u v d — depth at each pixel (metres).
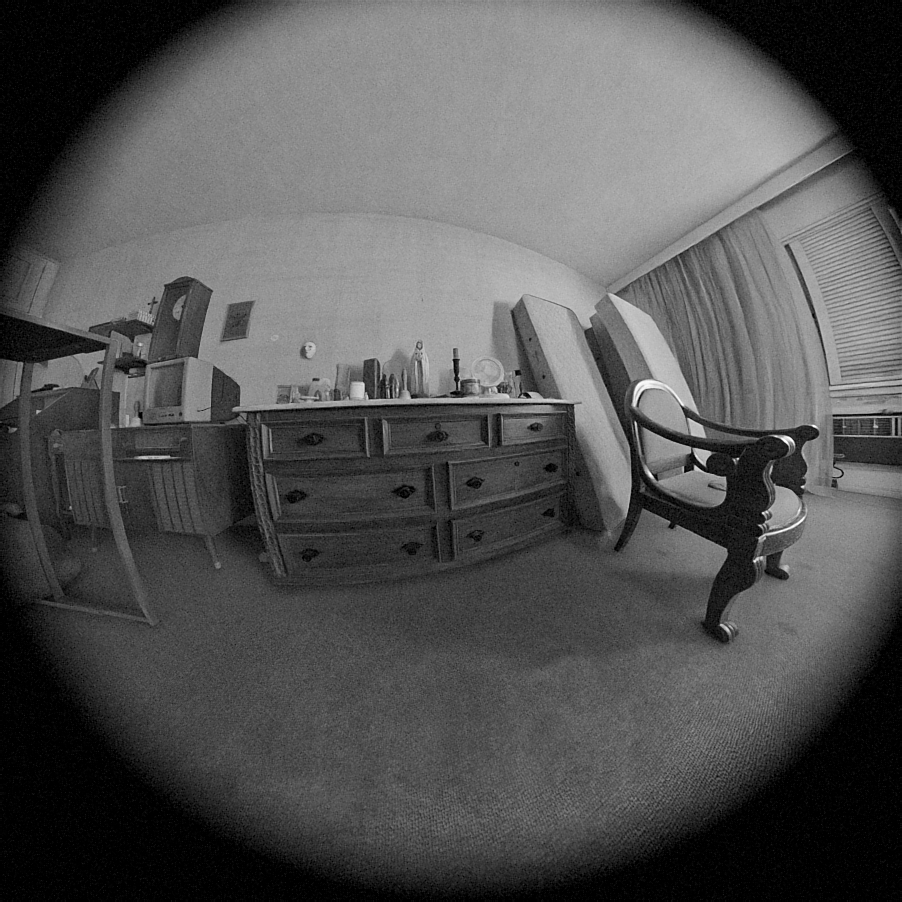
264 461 0.440
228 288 0.691
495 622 0.384
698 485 0.368
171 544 0.392
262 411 0.437
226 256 0.658
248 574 0.425
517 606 0.431
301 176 0.574
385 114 0.379
